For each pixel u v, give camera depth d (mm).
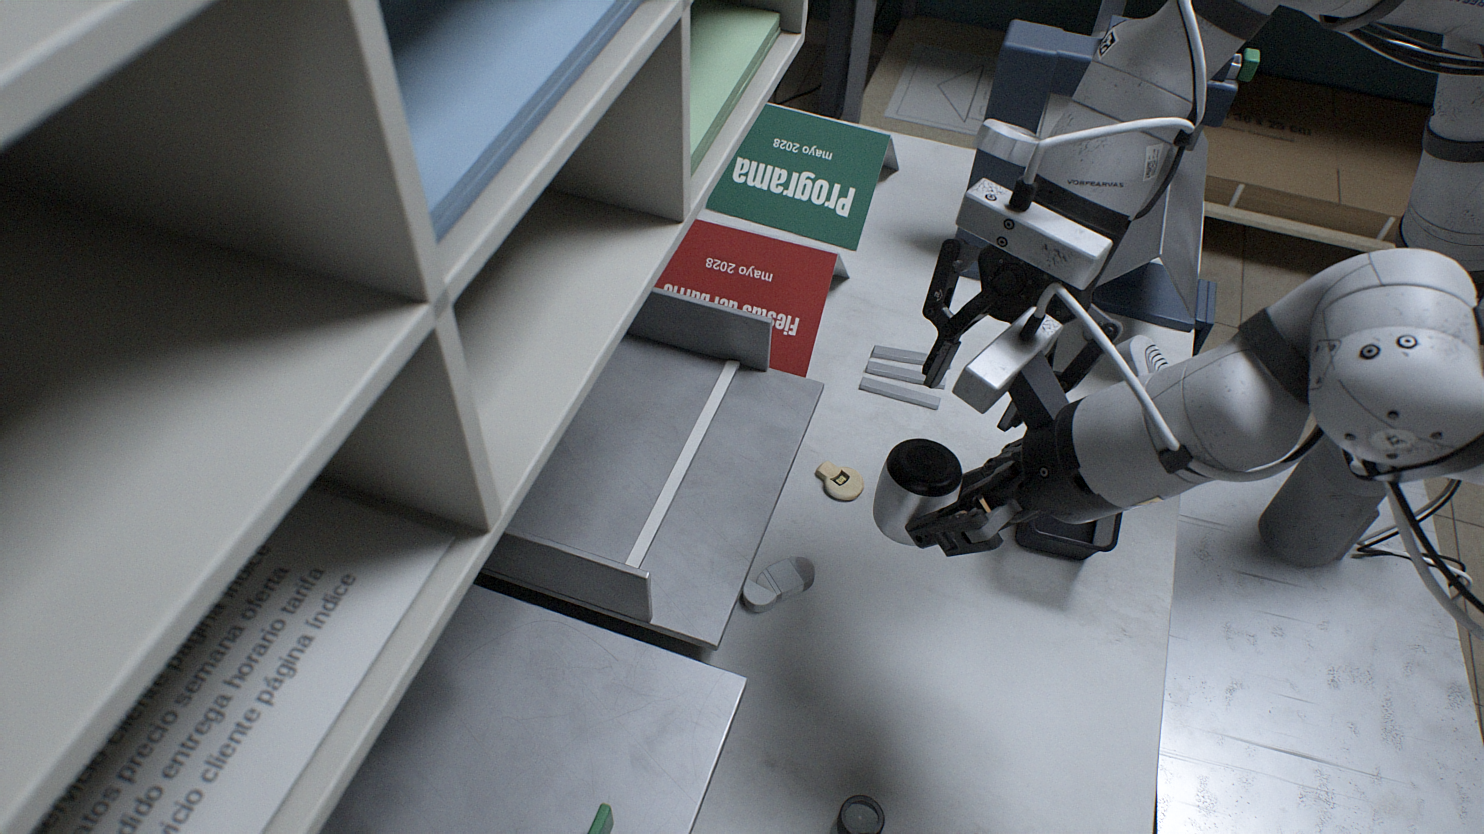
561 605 959
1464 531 2169
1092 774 869
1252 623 1177
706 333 1043
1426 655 1158
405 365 386
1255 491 1304
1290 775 1061
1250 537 1257
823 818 838
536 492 945
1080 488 622
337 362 334
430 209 363
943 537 694
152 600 275
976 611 970
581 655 696
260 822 372
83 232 372
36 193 386
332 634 422
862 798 804
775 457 981
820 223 1316
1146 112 630
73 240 369
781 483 961
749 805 843
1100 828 840
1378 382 463
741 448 987
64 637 267
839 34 2801
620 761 649
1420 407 458
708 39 717
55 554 283
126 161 354
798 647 939
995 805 849
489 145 390
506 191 396
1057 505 641
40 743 248
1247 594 1203
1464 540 2153
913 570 997
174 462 305
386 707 408
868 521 1034
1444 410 457
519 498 481
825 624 955
